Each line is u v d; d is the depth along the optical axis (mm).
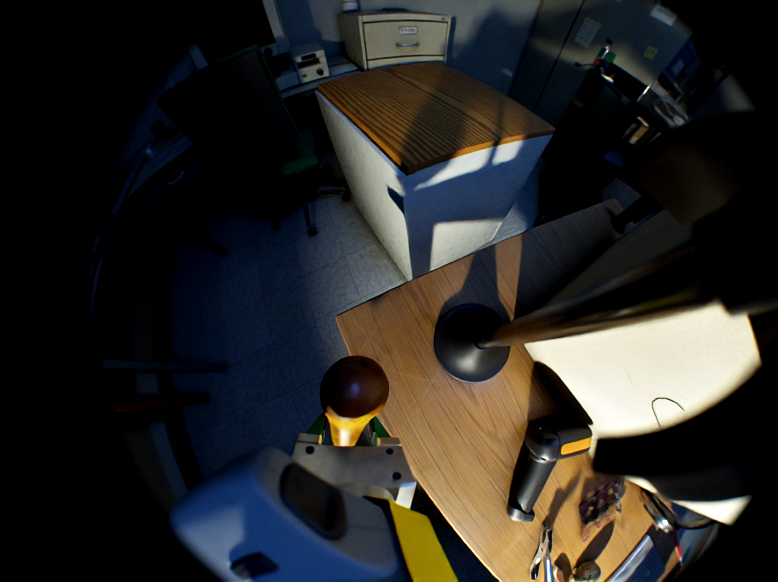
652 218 263
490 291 305
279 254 1048
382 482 96
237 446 673
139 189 303
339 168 1312
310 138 796
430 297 289
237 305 913
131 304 485
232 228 1048
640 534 185
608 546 180
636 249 168
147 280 656
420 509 746
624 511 207
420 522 68
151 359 569
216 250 904
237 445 675
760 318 136
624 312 51
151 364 355
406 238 613
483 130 440
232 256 991
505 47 1041
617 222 391
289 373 867
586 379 187
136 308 537
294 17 404
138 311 549
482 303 297
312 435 120
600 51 668
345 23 491
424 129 410
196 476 512
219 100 285
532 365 279
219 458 614
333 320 988
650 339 103
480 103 501
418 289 291
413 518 67
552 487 222
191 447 575
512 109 519
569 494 219
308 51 456
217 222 1042
